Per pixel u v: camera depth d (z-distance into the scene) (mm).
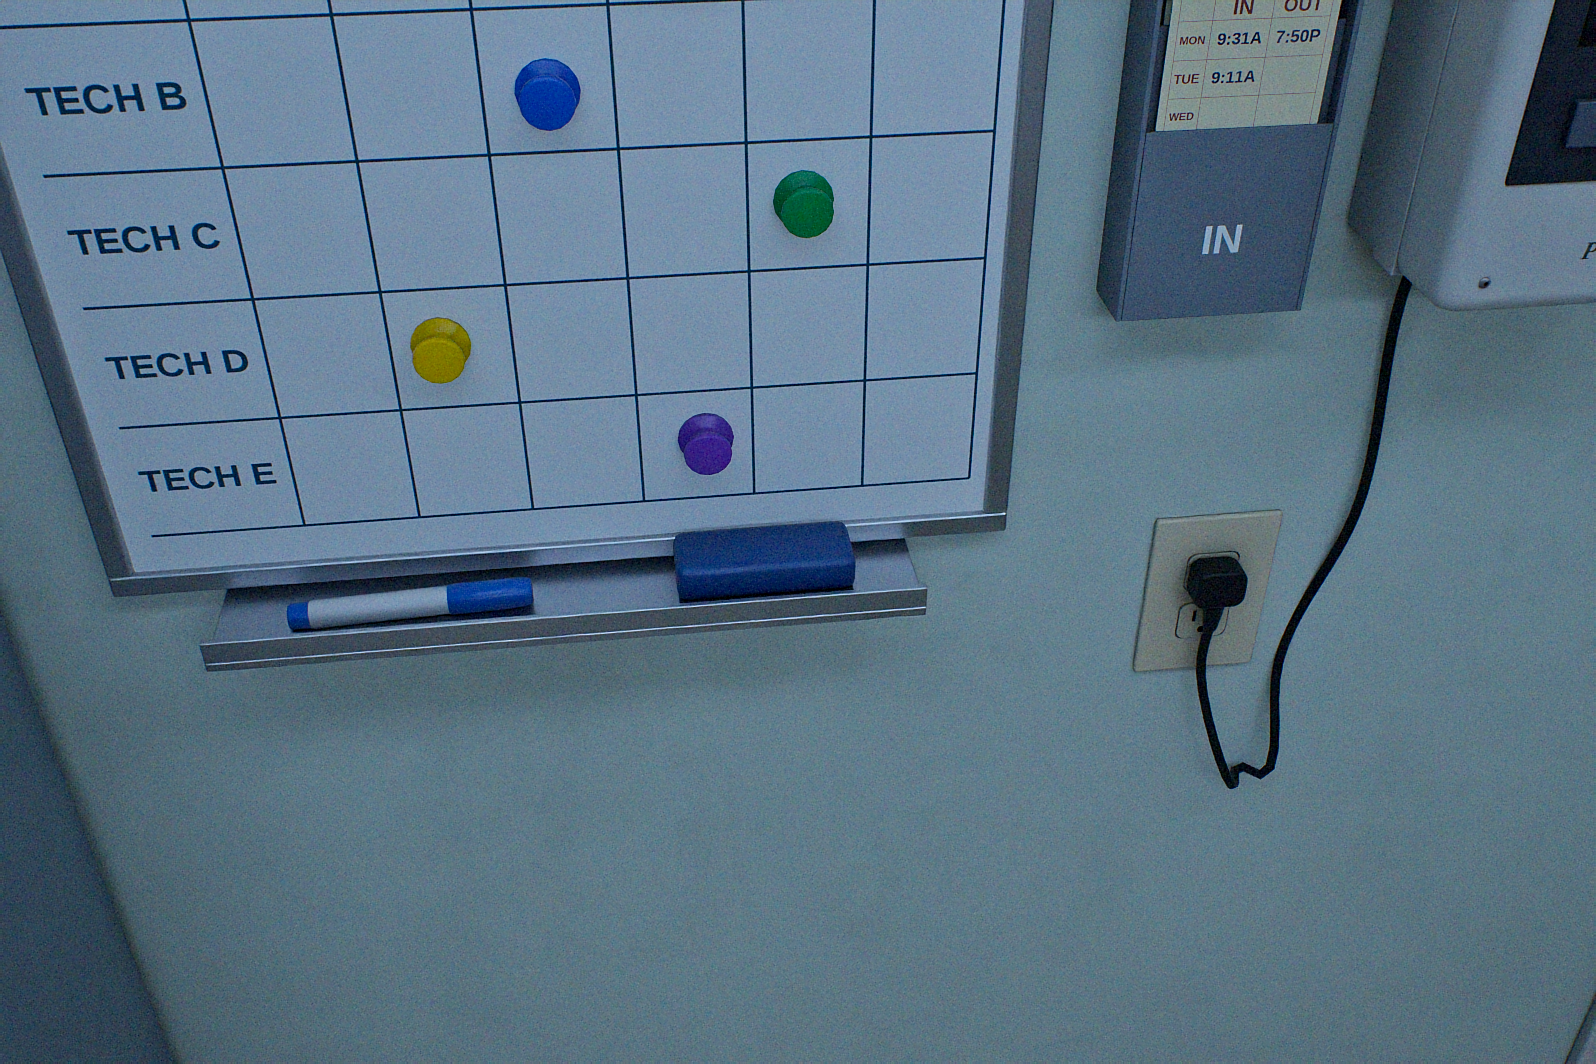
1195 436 922
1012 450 893
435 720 974
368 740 977
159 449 826
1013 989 1204
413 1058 1161
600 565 908
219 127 732
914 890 1123
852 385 858
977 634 990
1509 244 740
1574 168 719
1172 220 794
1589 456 969
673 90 750
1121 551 966
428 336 801
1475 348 911
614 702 984
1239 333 884
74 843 946
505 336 814
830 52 749
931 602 970
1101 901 1157
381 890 1055
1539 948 1259
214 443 828
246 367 805
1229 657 1022
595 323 816
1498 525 992
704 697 992
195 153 738
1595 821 1175
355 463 846
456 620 866
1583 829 1179
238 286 779
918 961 1170
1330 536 980
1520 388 932
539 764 1007
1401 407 929
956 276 827
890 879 1113
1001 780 1069
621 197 778
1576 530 1003
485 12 717
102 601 892
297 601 880
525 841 1045
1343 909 1198
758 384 850
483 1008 1138
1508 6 680
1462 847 1173
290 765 981
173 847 1008
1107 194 823
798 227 776
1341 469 950
